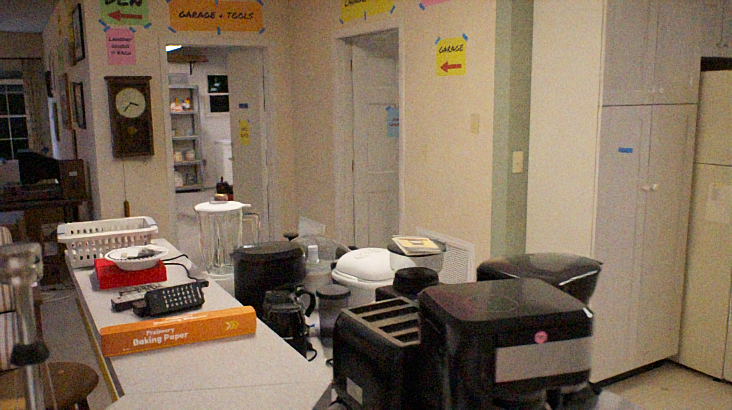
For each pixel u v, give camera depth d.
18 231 3.557
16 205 5.045
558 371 0.954
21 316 0.581
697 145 3.336
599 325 3.148
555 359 0.949
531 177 3.352
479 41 3.388
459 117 3.599
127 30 4.868
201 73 10.733
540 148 3.275
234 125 6.293
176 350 1.239
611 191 3.039
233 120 6.305
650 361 3.405
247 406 1.011
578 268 1.245
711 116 3.254
